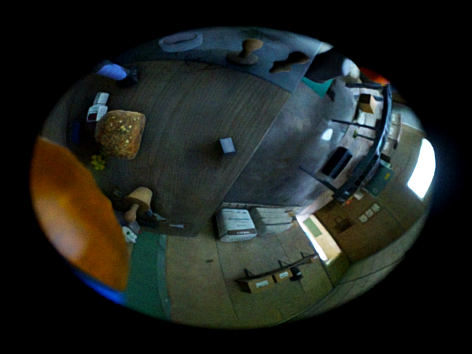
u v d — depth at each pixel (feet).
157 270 1.169
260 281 2.142
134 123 0.512
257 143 0.976
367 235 3.687
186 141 0.853
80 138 0.411
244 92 0.617
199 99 0.617
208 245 4.193
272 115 0.793
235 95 0.632
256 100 0.680
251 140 0.947
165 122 0.695
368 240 3.238
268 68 0.412
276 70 0.374
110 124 0.382
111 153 0.535
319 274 2.650
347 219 6.503
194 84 0.503
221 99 0.646
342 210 7.629
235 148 0.979
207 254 3.676
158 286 0.700
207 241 4.406
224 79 0.504
